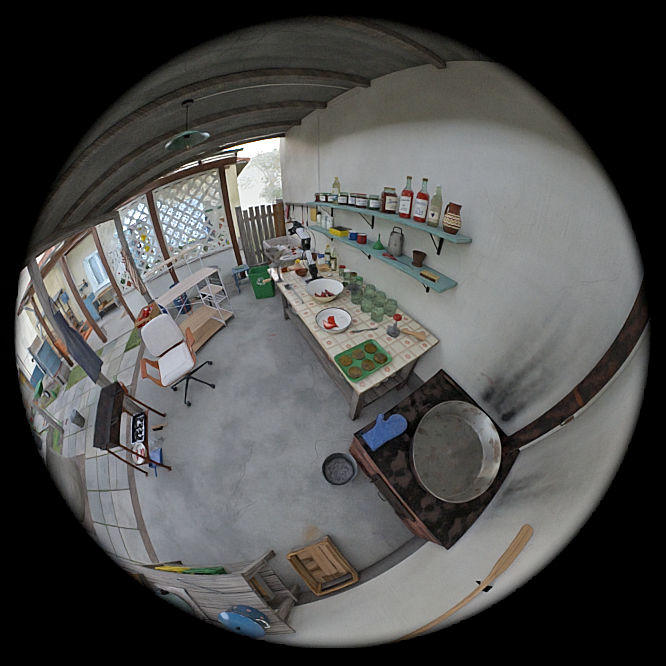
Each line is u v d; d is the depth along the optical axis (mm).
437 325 1271
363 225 1547
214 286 2365
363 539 806
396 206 1060
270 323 2595
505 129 239
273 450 1368
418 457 864
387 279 1578
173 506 760
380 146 940
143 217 2781
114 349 2083
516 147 269
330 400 1751
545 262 458
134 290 2310
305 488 1140
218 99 455
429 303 1270
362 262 1791
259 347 2256
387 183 1100
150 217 1845
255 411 1635
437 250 1007
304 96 805
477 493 546
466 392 1154
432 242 1042
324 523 922
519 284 637
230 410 1617
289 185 2499
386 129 799
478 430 904
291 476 1210
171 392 1674
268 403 1708
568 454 241
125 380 1655
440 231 790
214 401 1671
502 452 741
